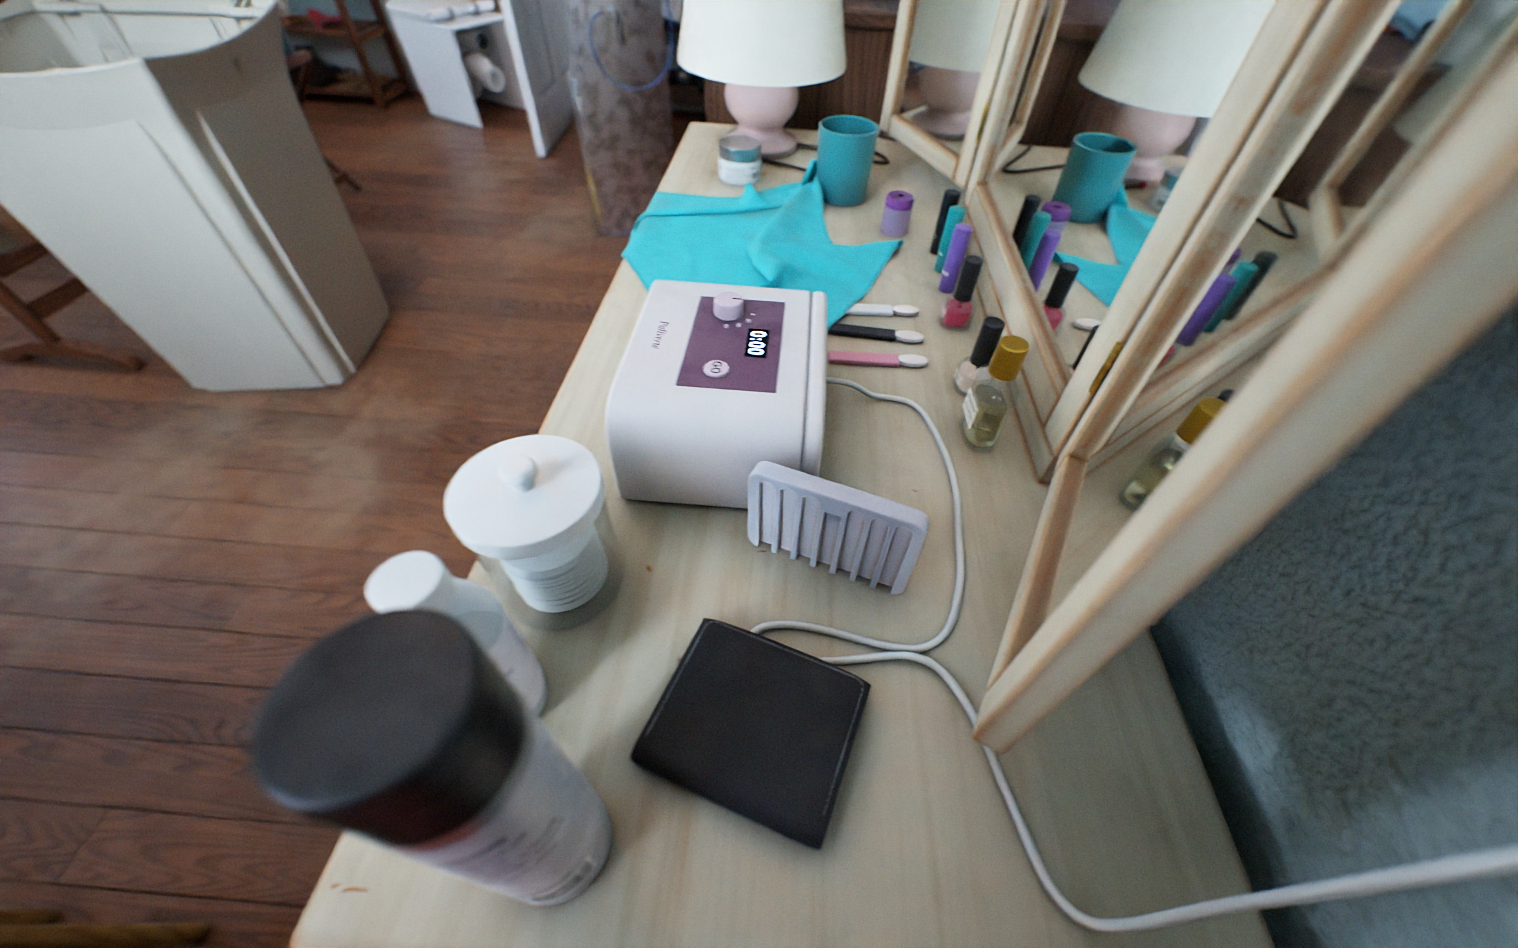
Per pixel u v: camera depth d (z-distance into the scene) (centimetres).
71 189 119.2
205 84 117.6
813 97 102.9
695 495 43.1
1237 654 35.2
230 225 129.0
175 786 97.3
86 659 110.8
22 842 91.4
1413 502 26.1
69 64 137.6
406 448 150.3
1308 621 30.7
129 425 151.6
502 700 16.4
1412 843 25.0
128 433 149.8
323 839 93.2
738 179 83.3
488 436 154.4
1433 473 25.3
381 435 153.0
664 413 39.0
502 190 253.7
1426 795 24.6
